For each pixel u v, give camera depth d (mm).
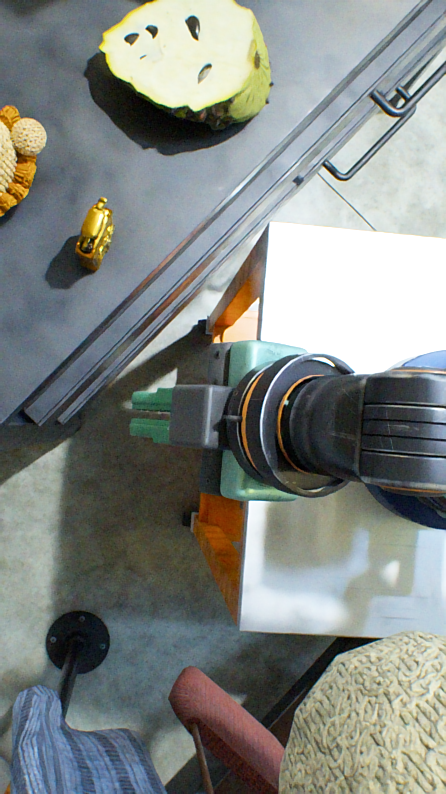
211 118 567
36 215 594
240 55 551
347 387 343
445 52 1670
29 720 385
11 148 552
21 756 354
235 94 549
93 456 1583
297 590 798
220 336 1405
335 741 227
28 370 591
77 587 1576
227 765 526
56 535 1573
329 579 802
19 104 594
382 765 205
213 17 557
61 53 598
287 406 370
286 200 1081
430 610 811
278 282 801
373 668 236
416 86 1662
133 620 1586
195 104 553
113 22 602
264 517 796
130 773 411
